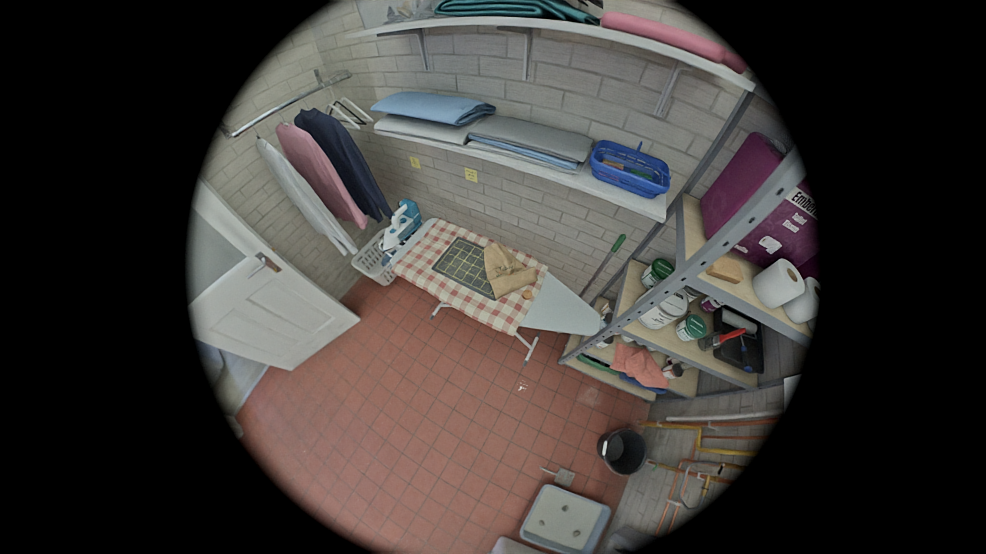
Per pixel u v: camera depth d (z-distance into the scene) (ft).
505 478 3.939
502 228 4.529
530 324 3.014
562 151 1.998
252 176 2.899
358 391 4.788
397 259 3.552
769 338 2.416
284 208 3.735
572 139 2.150
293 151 2.837
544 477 3.950
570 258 4.229
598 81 1.886
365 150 4.615
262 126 2.678
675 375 3.303
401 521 3.259
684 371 3.650
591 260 3.985
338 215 3.969
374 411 4.569
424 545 2.999
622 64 1.657
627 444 4.136
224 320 2.814
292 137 2.520
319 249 4.922
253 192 3.027
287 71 2.552
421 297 6.303
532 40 1.821
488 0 1.117
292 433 3.975
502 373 5.236
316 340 4.967
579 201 3.168
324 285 5.438
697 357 2.509
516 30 1.565
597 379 4.975
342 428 4.257
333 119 2.621
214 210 1.971
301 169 3.144
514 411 4.754
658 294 1.945
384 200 3.887
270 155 2.318
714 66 0.857
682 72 1.442
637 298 3.010
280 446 3.728
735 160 1.534
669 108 1.740
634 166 2.198
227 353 4.778
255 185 3.014
